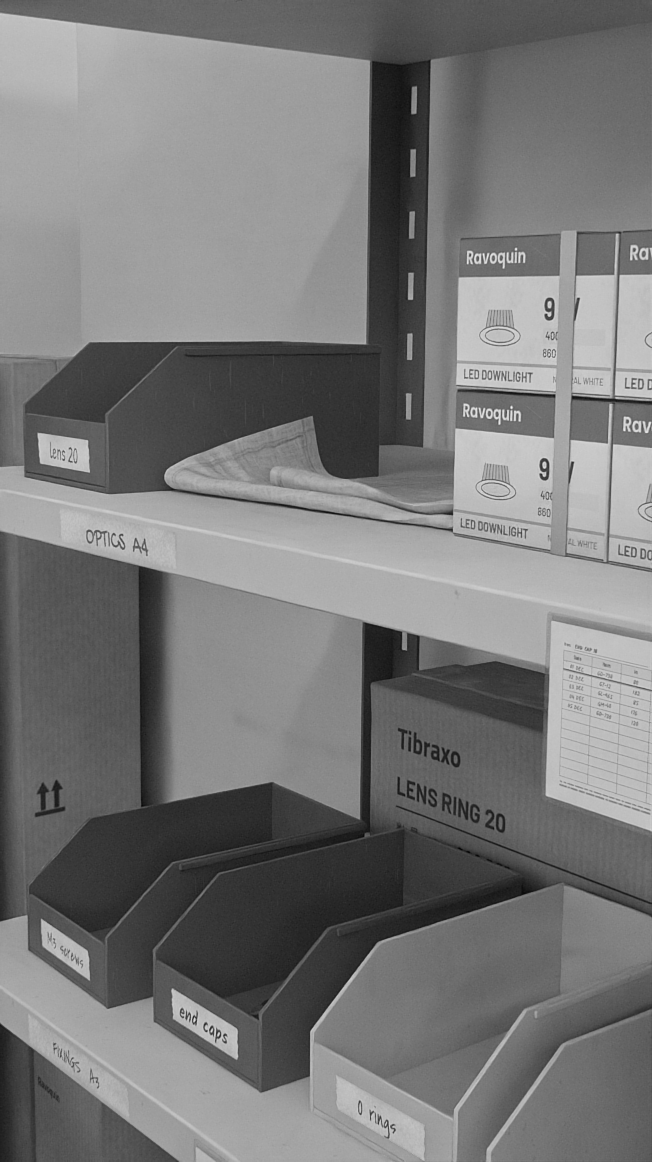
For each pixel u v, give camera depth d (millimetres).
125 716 1731
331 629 1545
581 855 1047
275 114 1538
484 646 678
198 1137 903
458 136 1342
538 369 764
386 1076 960
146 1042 1012
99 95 1789
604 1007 895
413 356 1354
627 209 1206
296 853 1132
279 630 1613
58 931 1109
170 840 1209
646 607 633
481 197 1328
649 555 717
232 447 1039
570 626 633
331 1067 907
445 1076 962
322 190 1492
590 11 1083
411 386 1360
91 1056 997
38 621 1643
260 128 1559
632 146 1196
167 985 1022
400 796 1190
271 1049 948
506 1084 850
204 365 1021
